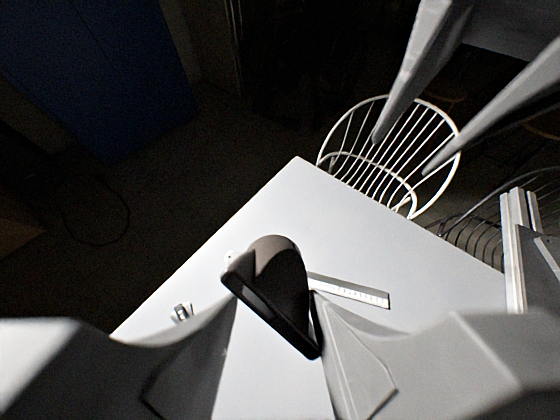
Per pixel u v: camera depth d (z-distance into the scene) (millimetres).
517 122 97
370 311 328
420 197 1364
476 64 2551
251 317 318
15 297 955
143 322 309
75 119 1125
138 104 1342
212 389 85
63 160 1436
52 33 898
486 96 2125
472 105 2018
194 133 1640
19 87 907
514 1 87
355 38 1352
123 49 1125
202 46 1776
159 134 1588
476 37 109
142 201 1271
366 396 57
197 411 69
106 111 1221
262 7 1552
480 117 82
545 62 65
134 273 1034
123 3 1025
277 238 153
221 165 1460
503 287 356
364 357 58
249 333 307
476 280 361
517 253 349
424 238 403
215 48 1692
